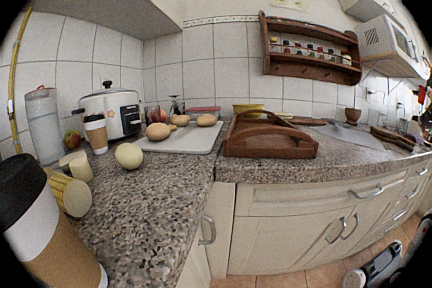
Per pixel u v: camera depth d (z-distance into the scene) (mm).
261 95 759
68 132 304
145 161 261
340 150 267
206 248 357
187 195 167
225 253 352
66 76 315
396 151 188
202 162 258
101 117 277
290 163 235
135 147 227
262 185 285
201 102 836
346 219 276
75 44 301
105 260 60
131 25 504
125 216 120
